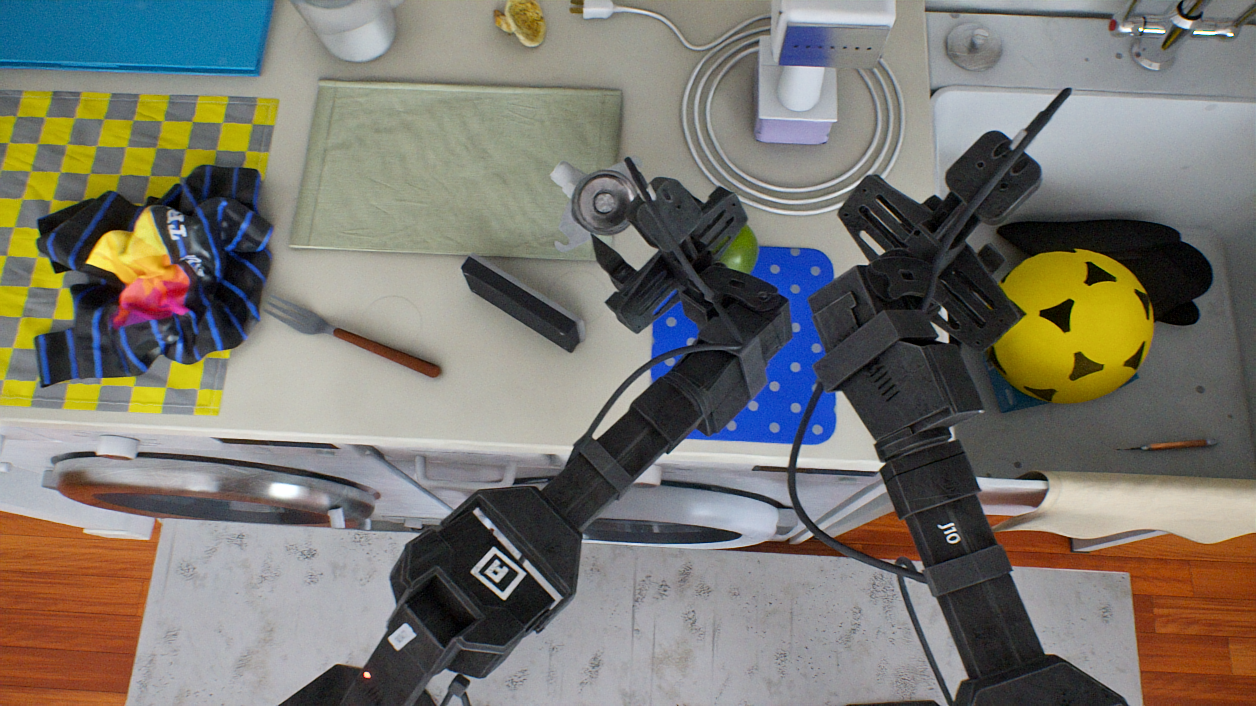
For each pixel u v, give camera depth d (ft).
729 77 3.498
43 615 5.808
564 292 3.237
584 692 2.986
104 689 5.667
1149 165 4.067
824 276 3.239
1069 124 3.823
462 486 3.509
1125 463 4.213
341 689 2.970
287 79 3.520
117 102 3.495
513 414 3.104
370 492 4.840
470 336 3.192
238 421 3.108
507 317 3.211
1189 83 3.656
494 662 1.949
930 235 2.030
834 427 3.072
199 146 3.432
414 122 3.431
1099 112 3.737
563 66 3.522
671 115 3.451
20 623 5.794
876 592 3.071
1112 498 3.160
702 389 2.296
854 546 5.881
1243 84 3.652
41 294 3.256
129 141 3.443
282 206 3.354
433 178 3.359
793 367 3.138
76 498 4.254
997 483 3.177
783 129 3.303
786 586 3.081
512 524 2.117
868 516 4.831
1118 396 4.310
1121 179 4.184
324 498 4.194
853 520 5.005
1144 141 3.904
